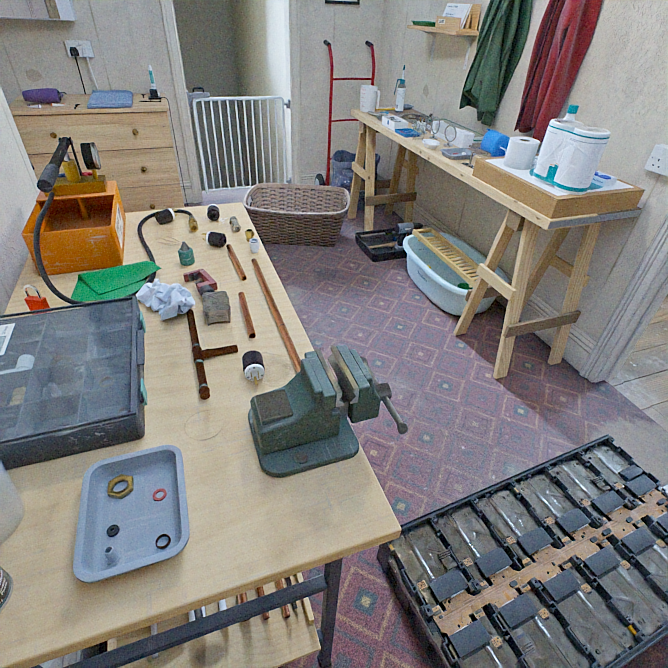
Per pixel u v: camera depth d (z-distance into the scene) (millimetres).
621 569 1210
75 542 522
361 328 2280
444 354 2137
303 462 641
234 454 665
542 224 1541
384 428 1752
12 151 1251
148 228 1285
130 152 2729
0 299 995
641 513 1348
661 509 1361
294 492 618
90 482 589
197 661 922
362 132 2833
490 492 1378
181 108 3113
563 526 1292
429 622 1117
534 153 1690
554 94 1805
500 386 1972
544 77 1820
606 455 1519
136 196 2897
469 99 2312
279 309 978
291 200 3194
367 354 2114
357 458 668
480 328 2321
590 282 1942
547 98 1821
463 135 2185
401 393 1912
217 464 650
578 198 1500
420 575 1178
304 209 3210
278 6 3569
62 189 1152
